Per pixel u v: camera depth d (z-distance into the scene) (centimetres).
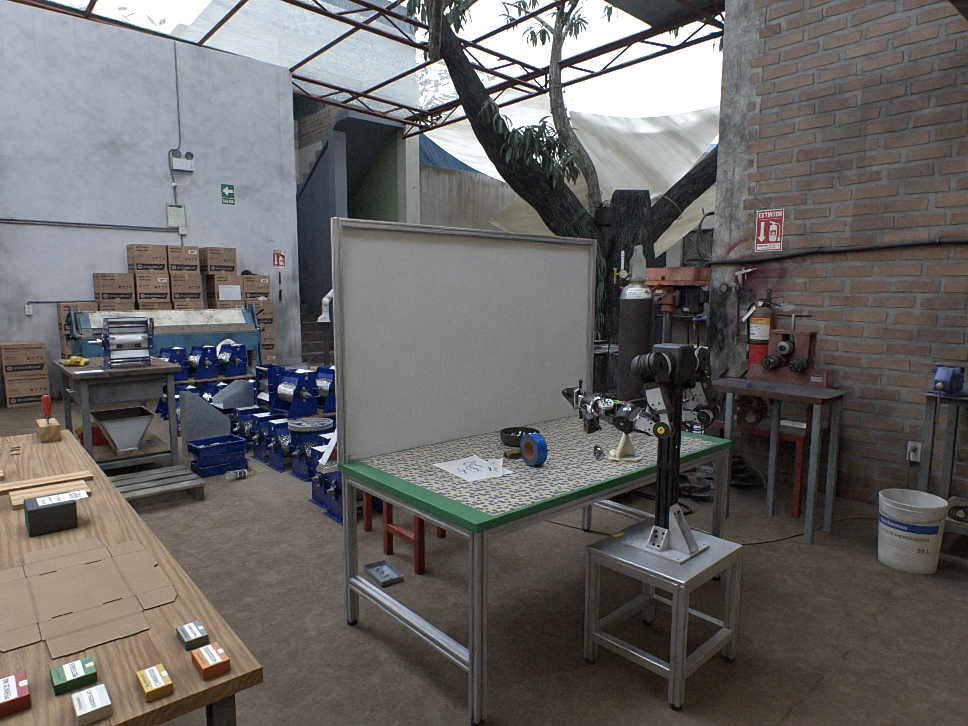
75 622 123.2
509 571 318.6
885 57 392.3
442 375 292.4
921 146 382.0
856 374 419.5
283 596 292.0
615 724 207.2
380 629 264.1
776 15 440.3
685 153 881.4
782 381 411.0
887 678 232.2
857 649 250.8
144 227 848.9
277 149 957.8
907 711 214.1
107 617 125.1
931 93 376.0
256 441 520.0
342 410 256.4
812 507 351.0
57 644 115.6
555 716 210.9
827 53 417.7
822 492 442.7
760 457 475.0
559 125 888.5
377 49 1148.9
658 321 1218.1
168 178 863.9
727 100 472.5
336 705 216.0
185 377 706.4
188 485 416.7
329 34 1088.1
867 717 211.0
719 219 485.0
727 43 469.0
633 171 900.9
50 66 766.7
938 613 278.9
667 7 727.7
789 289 448.5
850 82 408.2
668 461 230.0
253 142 933.5
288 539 357.9
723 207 481.7
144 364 477.1
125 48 815.7
